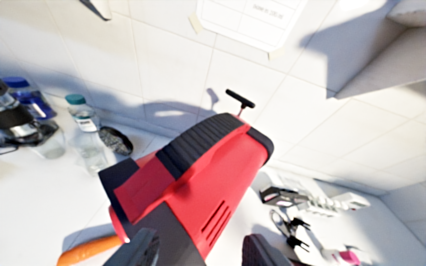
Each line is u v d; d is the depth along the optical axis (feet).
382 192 1.846
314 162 1.648
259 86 1.063
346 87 0.954
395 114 1.074
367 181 1.778
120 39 0.959
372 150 1.377
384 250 1.284
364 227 1.431
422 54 0.633
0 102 0.872
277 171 1.730
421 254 1.373
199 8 0.777
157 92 1.237
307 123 1.251
